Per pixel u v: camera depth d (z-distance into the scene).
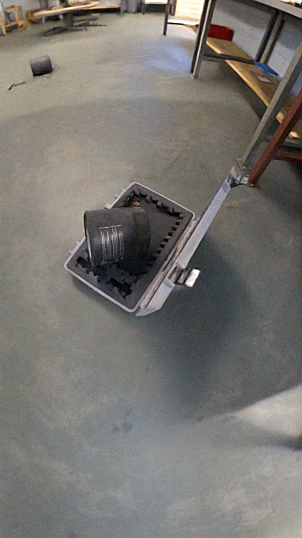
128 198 0.868
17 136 1.065
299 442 0.632
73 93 1.267
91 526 0.431
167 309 0.801
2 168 0.967
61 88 1.296
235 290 0.853
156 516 0.485
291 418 0.675
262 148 1.203
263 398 0.705
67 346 0.715
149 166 1.036
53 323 0.737
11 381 0.635
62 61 1.533
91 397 0.660
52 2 2.354
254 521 0.469
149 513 0.490
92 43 1.789
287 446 0.626
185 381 0.713
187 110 1.265
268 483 0.556
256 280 0.877
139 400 0.674
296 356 0.774
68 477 0.523
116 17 2.625
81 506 0.472
